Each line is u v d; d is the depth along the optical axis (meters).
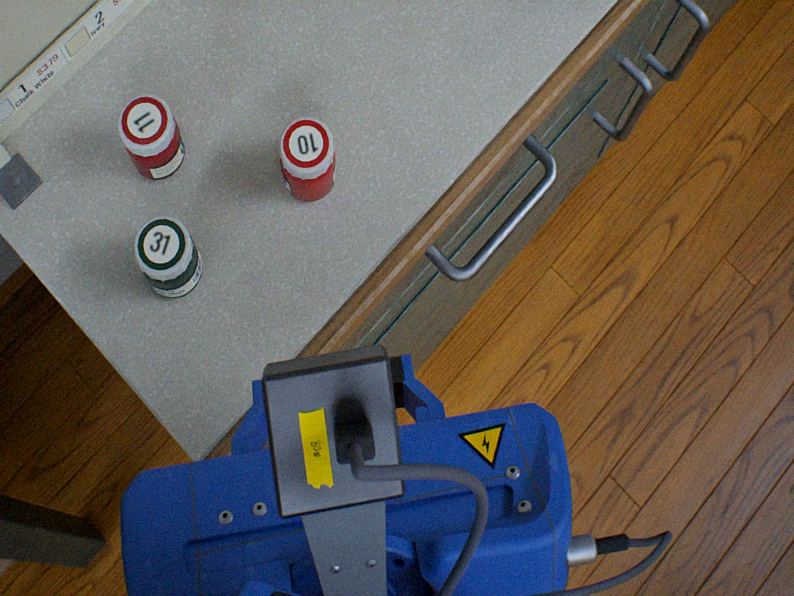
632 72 0.985
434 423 0.495
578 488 1.452
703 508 1.449
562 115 0.913
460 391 1.486
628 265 1.547
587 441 1.471
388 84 0.727
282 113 0.719
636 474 1.459
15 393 1.468
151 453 1.449
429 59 0.734
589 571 1.420
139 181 0.702
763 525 1.444
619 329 1.518
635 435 1.475
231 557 0.456
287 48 0.733
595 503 1.446
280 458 0.345
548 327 1.516
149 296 0.679
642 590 1.415
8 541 1.051
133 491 0.479
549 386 1.491
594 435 1.473
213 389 0.663
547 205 1.288
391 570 0.447
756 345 1.517
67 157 0.705
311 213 0.699
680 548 1.432
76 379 1.476
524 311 1.522
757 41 1.659
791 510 1.451
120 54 0.728
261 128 0.715
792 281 1.547
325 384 0.346
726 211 1.575
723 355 1.512
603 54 0.869
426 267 0.869
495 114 0.723
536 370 1.498
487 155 0.714
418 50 0.736
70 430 1.455
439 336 1.289
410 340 1.078
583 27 0.745
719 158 1.600
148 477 0.484
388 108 0.722
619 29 0.761
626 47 0.951
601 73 0.932
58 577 1.399
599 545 0.461
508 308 1.523
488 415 0.496
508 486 0.469
